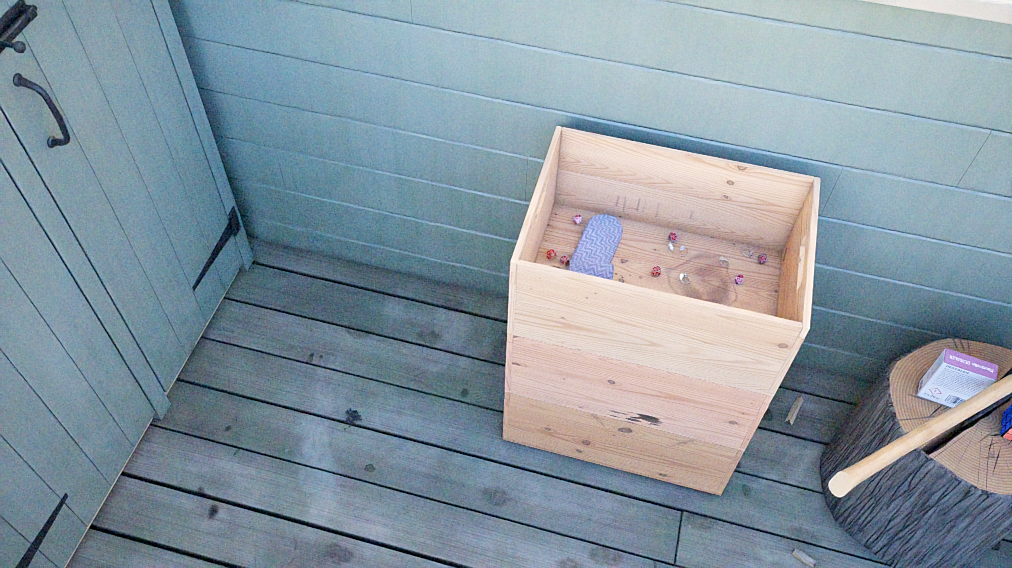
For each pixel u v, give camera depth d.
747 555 1.875
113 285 1.730
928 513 1.694
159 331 1.940
